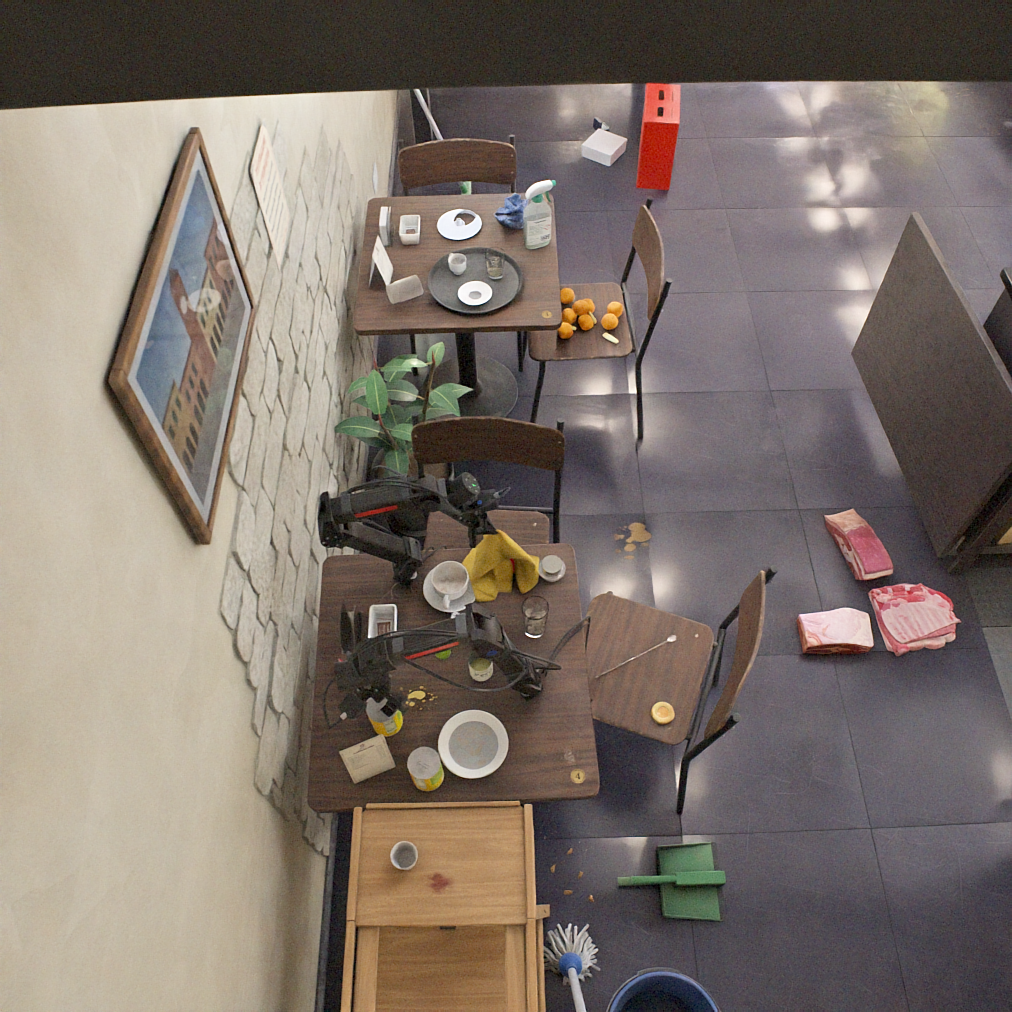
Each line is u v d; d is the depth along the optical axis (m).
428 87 0.763
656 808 2.780
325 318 2.779
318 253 2.683
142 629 1.373
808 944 2.546
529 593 2.375
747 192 4.456
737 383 3.749
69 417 1.156
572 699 2.207
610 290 3.429
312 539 2.548
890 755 2.852
